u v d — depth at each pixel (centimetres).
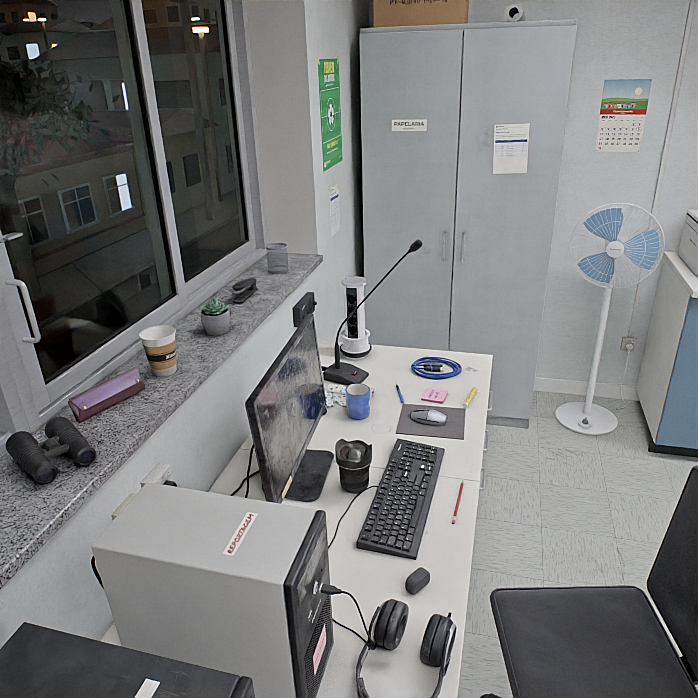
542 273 277.2
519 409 311.5
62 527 108.2
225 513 100.9
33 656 76.5
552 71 240.0
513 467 287.5
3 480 112.9
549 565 230.8
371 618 121.9
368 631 110.8
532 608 158.2
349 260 294.1
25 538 98.5
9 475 114.3
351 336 229.1
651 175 287.6
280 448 143.2
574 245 311.7
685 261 280.1
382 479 159.3
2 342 118.1
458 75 249.7
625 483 273.8
